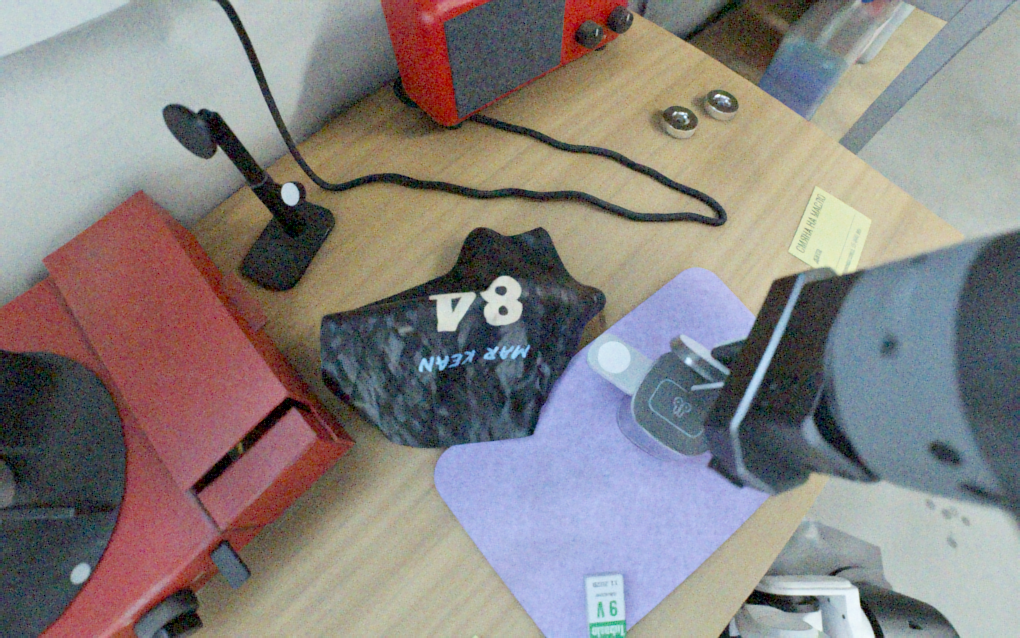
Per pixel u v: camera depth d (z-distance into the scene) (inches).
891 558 41.72
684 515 12.76
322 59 16.18
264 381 10.73
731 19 40.04
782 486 7.61
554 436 13.60
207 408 10.46
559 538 12.55
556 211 16.54
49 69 10.46
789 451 7.10
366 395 12.52
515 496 12.97
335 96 17.94
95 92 11.39
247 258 15.46
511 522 12.71
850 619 28.73
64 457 10.37
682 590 12.11
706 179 17.19
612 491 13.02
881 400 4.89
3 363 10.75
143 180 14.02
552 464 13.30
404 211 16.52
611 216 16.49
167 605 9.88
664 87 19.02
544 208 16.58
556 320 13.42
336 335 11.61
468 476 13.16
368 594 12.03
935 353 4.25
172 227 12.94
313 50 15.60
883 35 35.37
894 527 42.80
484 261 13.85
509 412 13.74
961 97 66.41
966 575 41.13
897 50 39.31
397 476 13.25
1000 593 40.61
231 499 10.17
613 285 15.51
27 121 10.80
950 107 65.50
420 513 12.88
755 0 41.46
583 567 12.26
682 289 15.34
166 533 9.83
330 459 12.36
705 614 11.86
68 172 12.16
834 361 5.62
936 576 41.08
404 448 13.55
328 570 12.23
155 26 11.37
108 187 13.27
